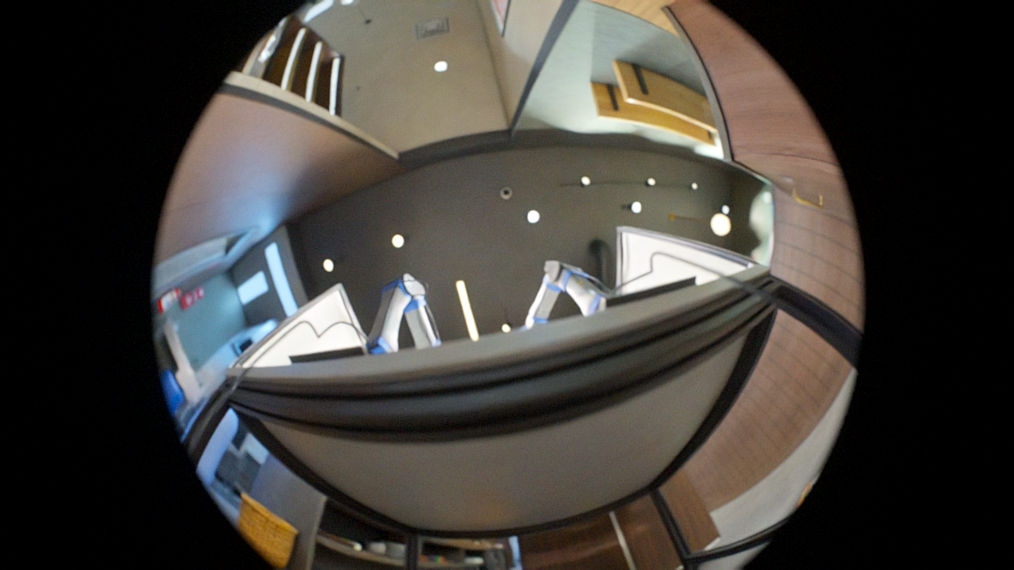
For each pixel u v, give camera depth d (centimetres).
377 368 18.6
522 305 269.9
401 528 48.7
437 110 148.8
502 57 101.6
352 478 29.4
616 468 36.5
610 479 40.2
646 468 43.9
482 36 111.2
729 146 24.0
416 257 231.7
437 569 110.0
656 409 27.3
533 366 17.7
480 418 14.9
